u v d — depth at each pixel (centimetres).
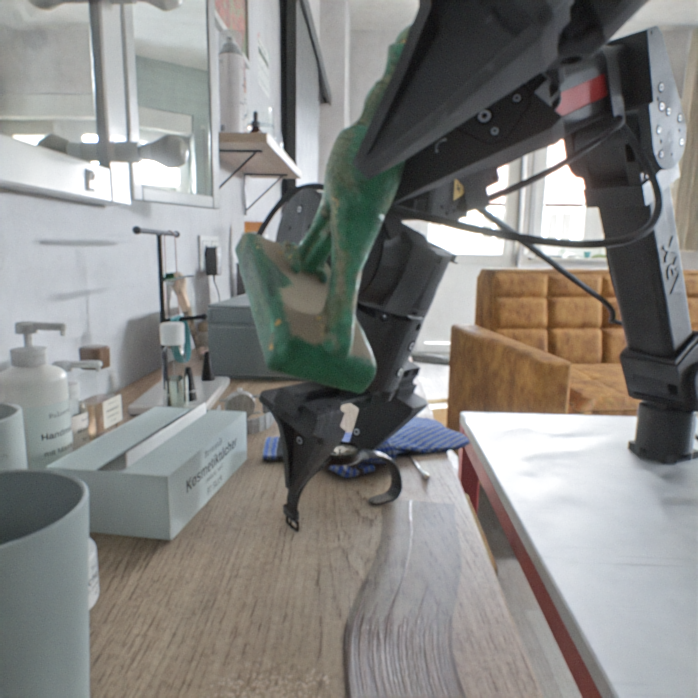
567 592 38.8
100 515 41.5
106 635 30.8
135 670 28.3
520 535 48.8
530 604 154.5
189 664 28.8
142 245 93.3
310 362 22.6
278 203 45.9
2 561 20.0
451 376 244.6
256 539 41.3
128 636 30.8
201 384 82.1
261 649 29.9
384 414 46.3
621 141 48.9
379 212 24.2
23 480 26.8
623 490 55.6
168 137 74.3
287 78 227.6
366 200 23.6
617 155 49.6
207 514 45.0
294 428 36.5
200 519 44.2
